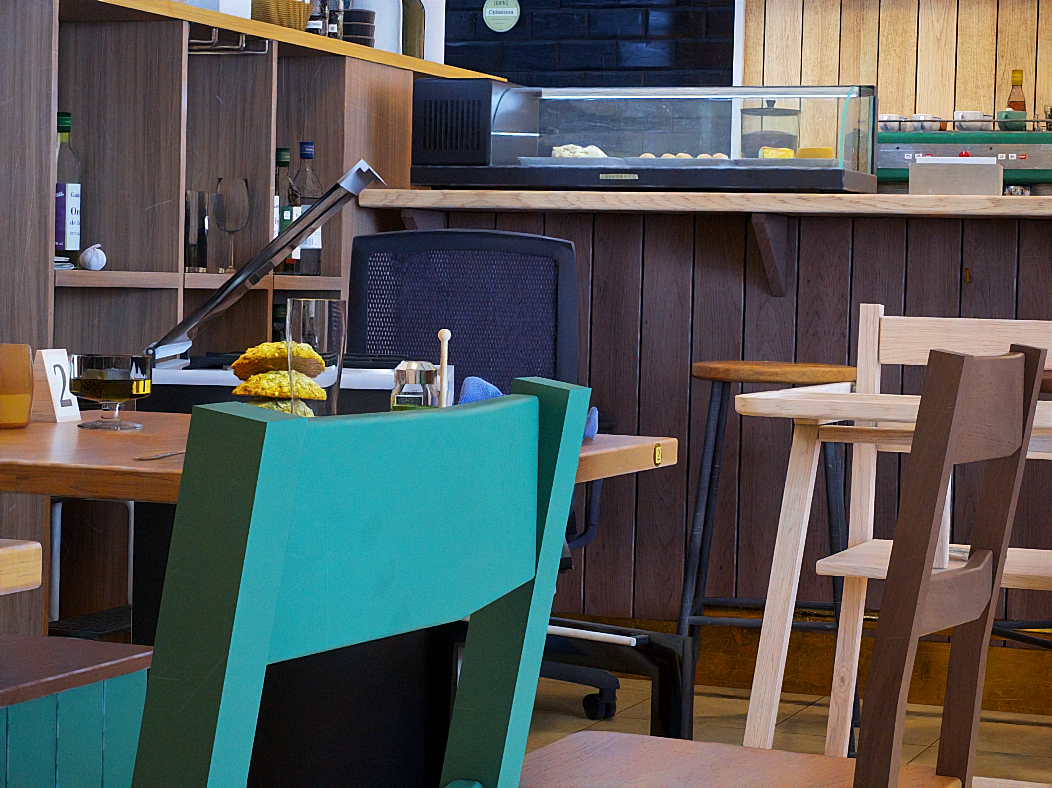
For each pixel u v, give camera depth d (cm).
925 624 194.6
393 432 91.4
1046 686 518.3
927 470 189.4
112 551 484.1
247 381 258.6
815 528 534.8
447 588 95.7
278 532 83.0
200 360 395.5
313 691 385.1
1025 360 217.7
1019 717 515.4
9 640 299.4
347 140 544.5
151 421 258.3
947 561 298.1
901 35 753.0
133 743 296.3
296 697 385.1
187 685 81.8
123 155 480.2
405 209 548.5
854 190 516.8
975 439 196.2
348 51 541.8
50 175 432.8
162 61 476.3
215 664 81.4
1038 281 515.2
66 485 199.2
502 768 112.0
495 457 101.8
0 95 436.0
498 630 111.6
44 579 436.1
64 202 476.6
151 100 477.5
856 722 498.5
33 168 434.0
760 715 301.1
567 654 365.9
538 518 110.8
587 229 552.1
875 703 191.7
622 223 549.0
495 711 111.8
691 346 545.1
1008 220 517.1
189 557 81.6
